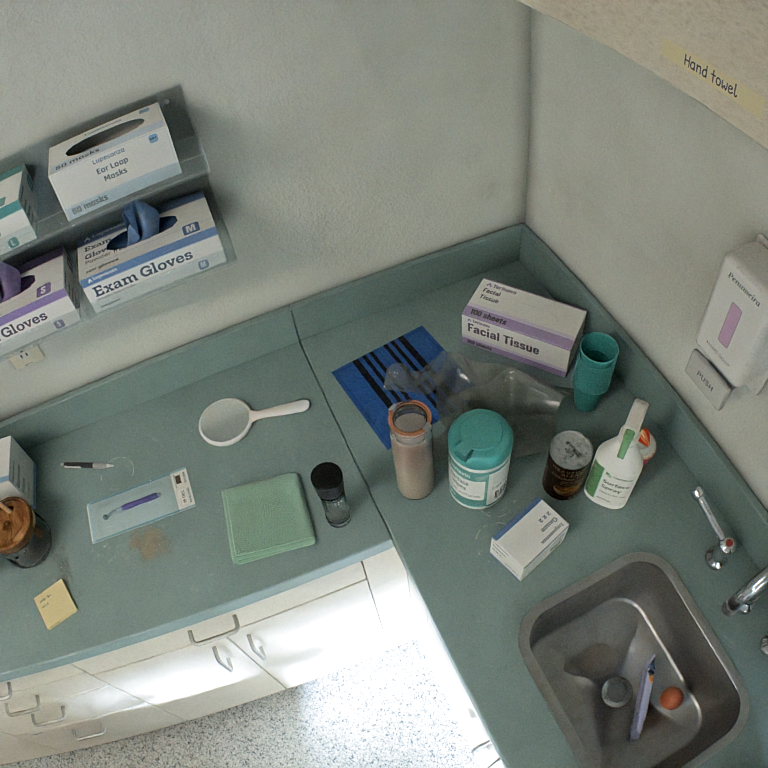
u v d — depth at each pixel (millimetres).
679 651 954
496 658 917
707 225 843
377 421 1236
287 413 1264
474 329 1292
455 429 1007
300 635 1321
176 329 1256
